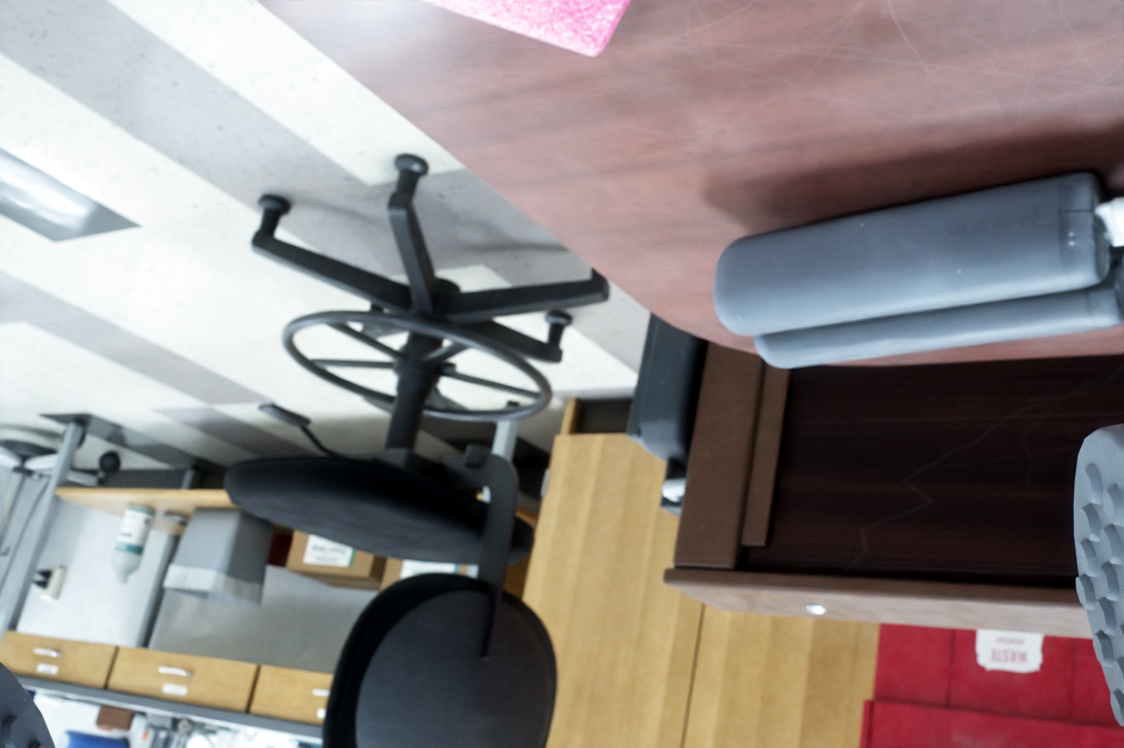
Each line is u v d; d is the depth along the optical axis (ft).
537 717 6.210
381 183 6.682
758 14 0.920
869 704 6.277
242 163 6.758
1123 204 0.970
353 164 6.530
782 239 1.163
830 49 0.945
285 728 9.836
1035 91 0.948
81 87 6.268
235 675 10.423
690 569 1.752
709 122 1.073
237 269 8.293
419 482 6.124
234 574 11.735
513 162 1.204
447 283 7.125
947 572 1.573
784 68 0.978
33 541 12.939
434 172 6.449
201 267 8.380
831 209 1.179
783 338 1.223
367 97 5.849
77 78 6.186
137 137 6.690
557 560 8.973
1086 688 5.769
